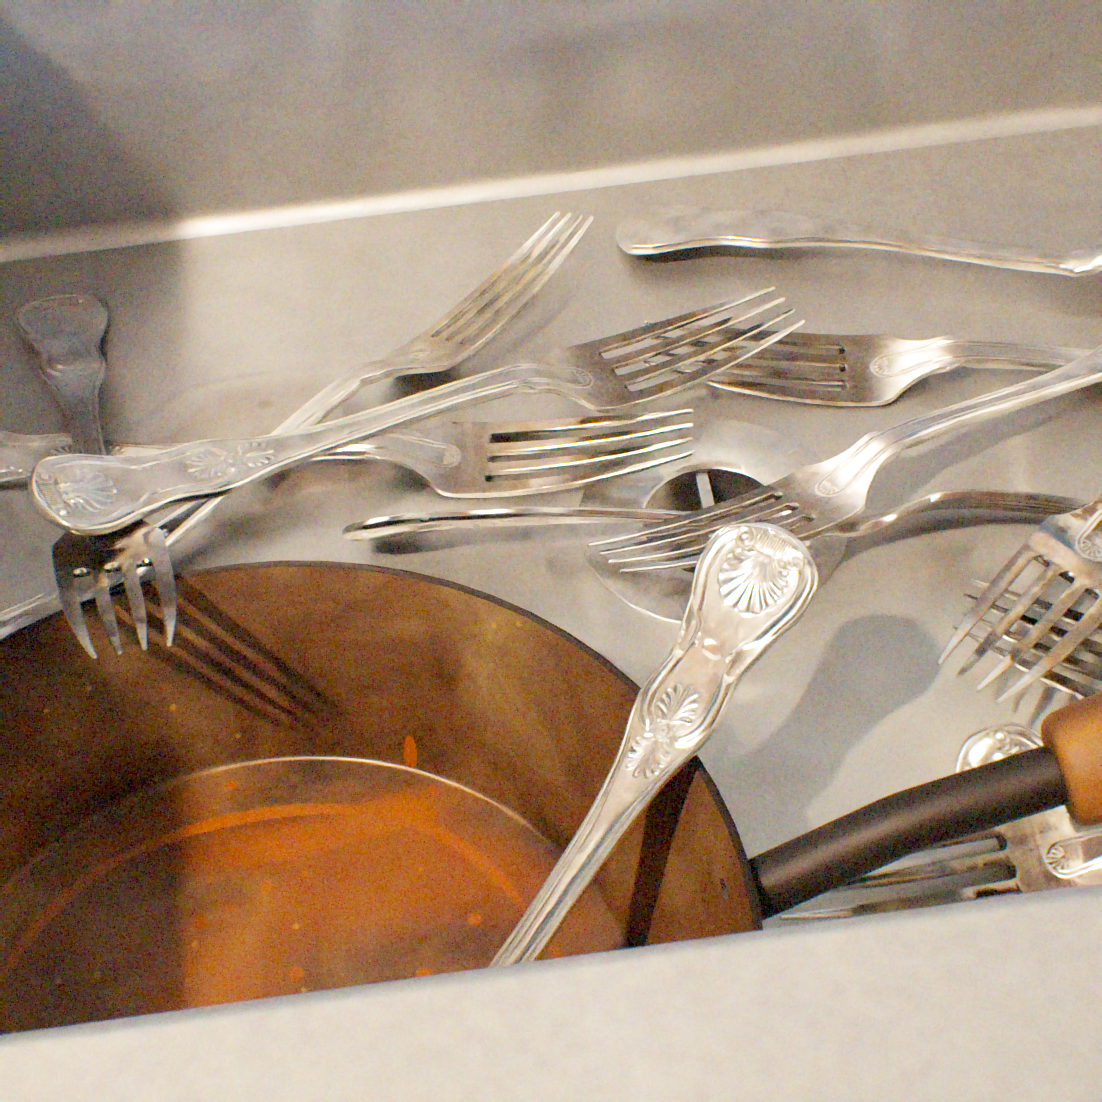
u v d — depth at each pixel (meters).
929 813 0.393
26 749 0.456
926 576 0.504
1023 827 0.450
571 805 0.451
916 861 0.453
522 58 0.574
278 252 0.594
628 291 0.575
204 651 0.463
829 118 0.603
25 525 0.532
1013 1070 0.142
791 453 0.531
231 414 0.554
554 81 0.581
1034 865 0.446
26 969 0.445
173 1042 0.147
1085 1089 0.141
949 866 0.445
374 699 0.468
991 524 0.514
